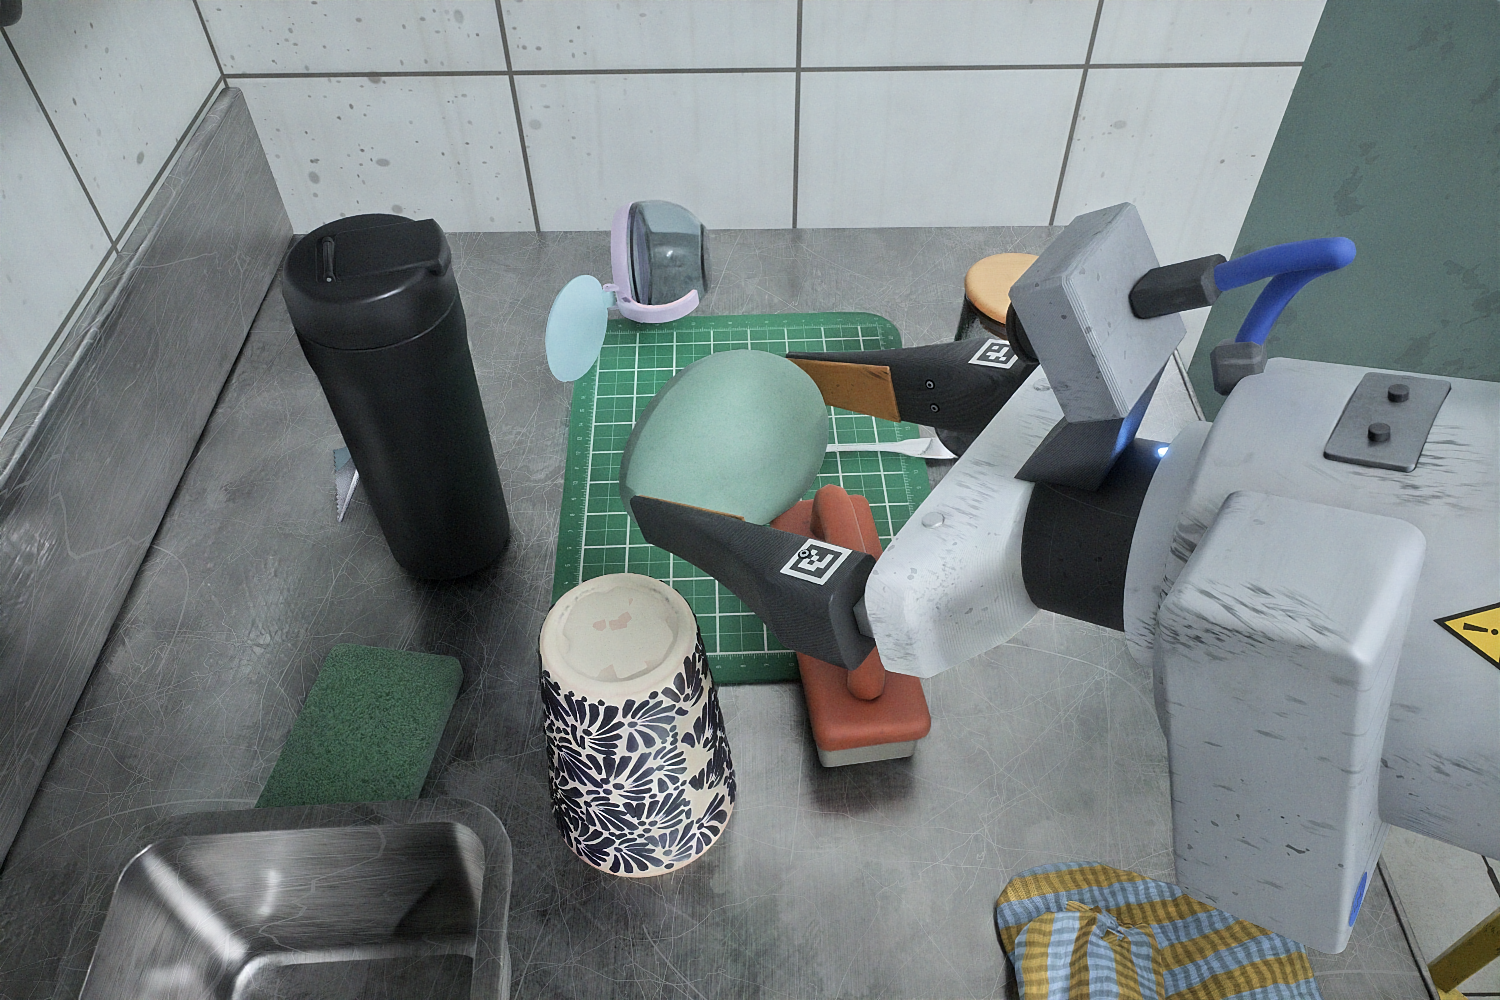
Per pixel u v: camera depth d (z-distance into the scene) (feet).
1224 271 0.752
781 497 1.176
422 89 2.554
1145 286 0.789
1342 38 2.843
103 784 1.777
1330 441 0.730
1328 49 2.864
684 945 1.599
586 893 1.651
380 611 2.002
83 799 1.760
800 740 1.819
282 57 2.495
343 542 2.111
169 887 1.411
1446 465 0.688
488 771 1.786
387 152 2.673
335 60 2.501
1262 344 0.809
